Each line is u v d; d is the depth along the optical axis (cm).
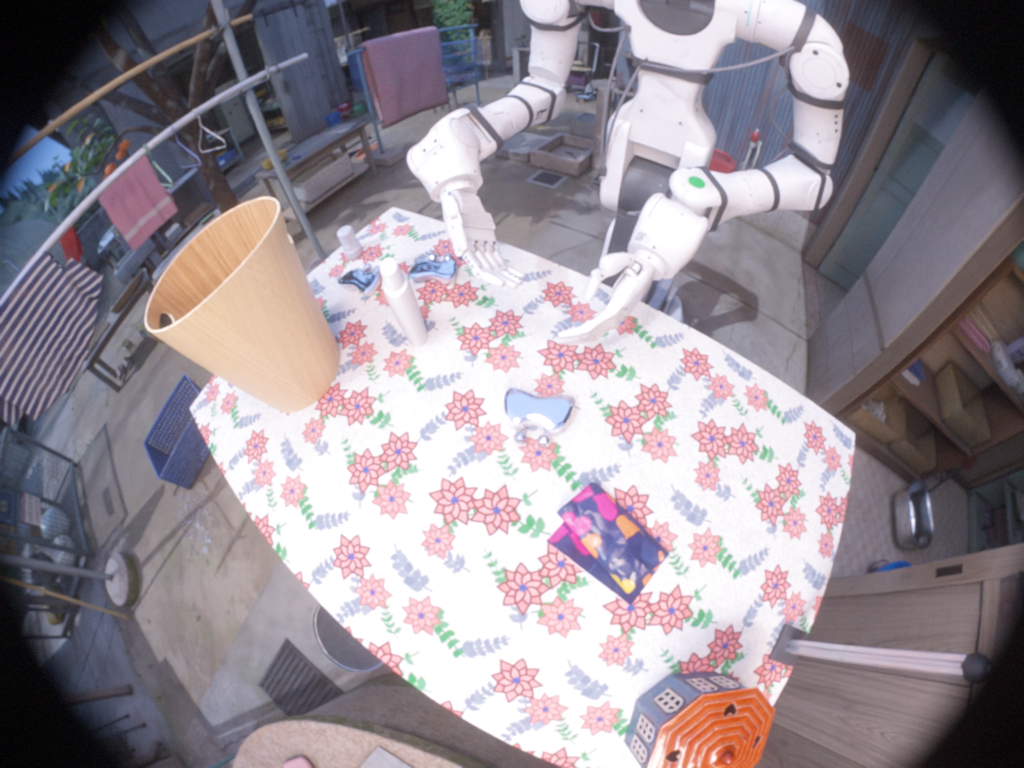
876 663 13.3
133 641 68.4
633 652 34.0
